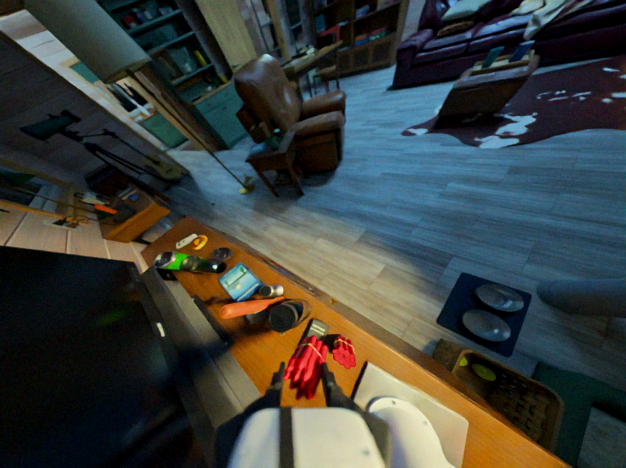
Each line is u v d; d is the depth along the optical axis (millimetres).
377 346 349
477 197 1053
